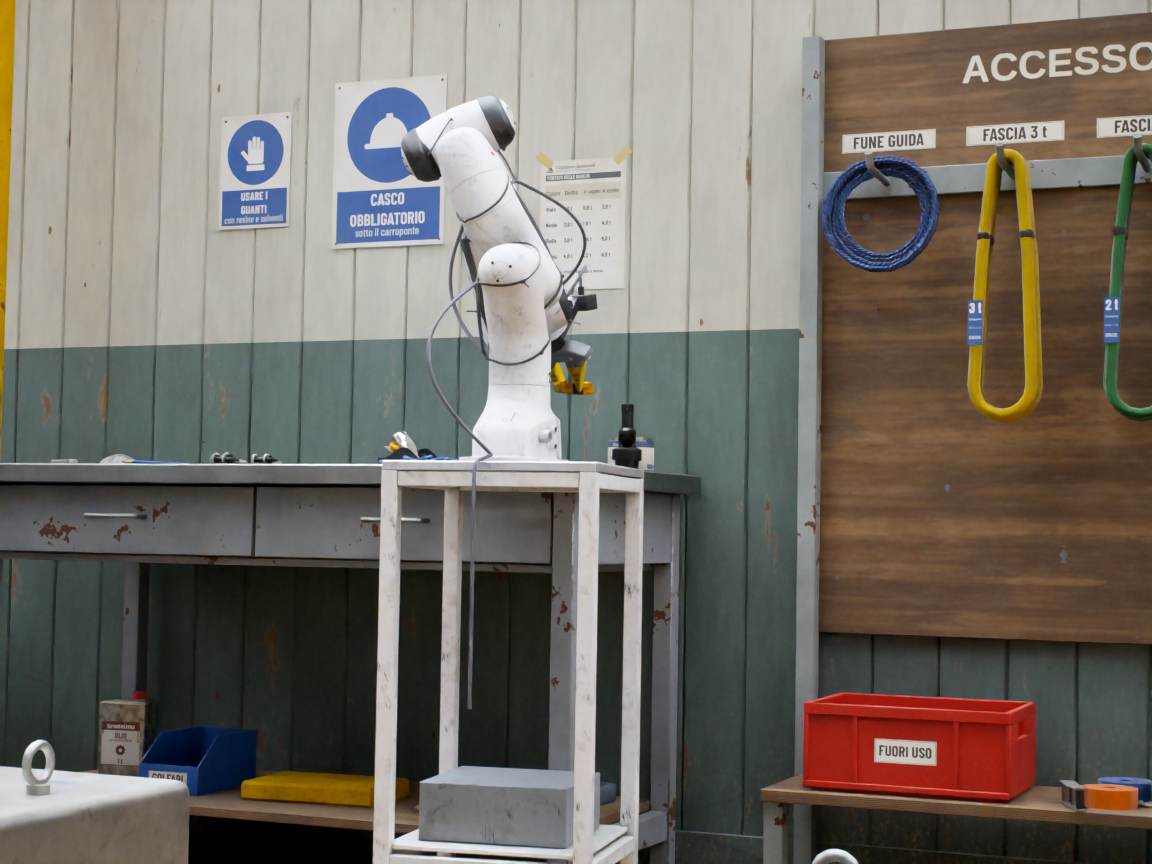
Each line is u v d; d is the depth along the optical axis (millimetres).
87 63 4979
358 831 4543
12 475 4168
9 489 4221
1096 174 3939
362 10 4671
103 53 4962
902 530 4063
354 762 4564
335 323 4651
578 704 3227
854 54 4162
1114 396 3790
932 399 4054
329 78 4696
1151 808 3617
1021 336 3990
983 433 4009
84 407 4922
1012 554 3972
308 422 4665
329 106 4692
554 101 4459
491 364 3458
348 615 4592
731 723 4210
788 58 4245
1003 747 3652
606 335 4375
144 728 4366
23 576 4967
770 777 4169
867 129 4141
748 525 4220
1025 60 4018
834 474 4127
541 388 3442
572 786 3334
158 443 4829
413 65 4608
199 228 4818
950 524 4025
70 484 4336
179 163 4852
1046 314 3972
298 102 4726
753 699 4193
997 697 3991
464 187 3472
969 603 4000
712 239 4290
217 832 4692
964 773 3678
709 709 4231
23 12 5069
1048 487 3951
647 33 4378
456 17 4570
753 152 4264
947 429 4038
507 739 4419
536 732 4387
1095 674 3917
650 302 4338
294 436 4677
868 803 3719
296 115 4726
